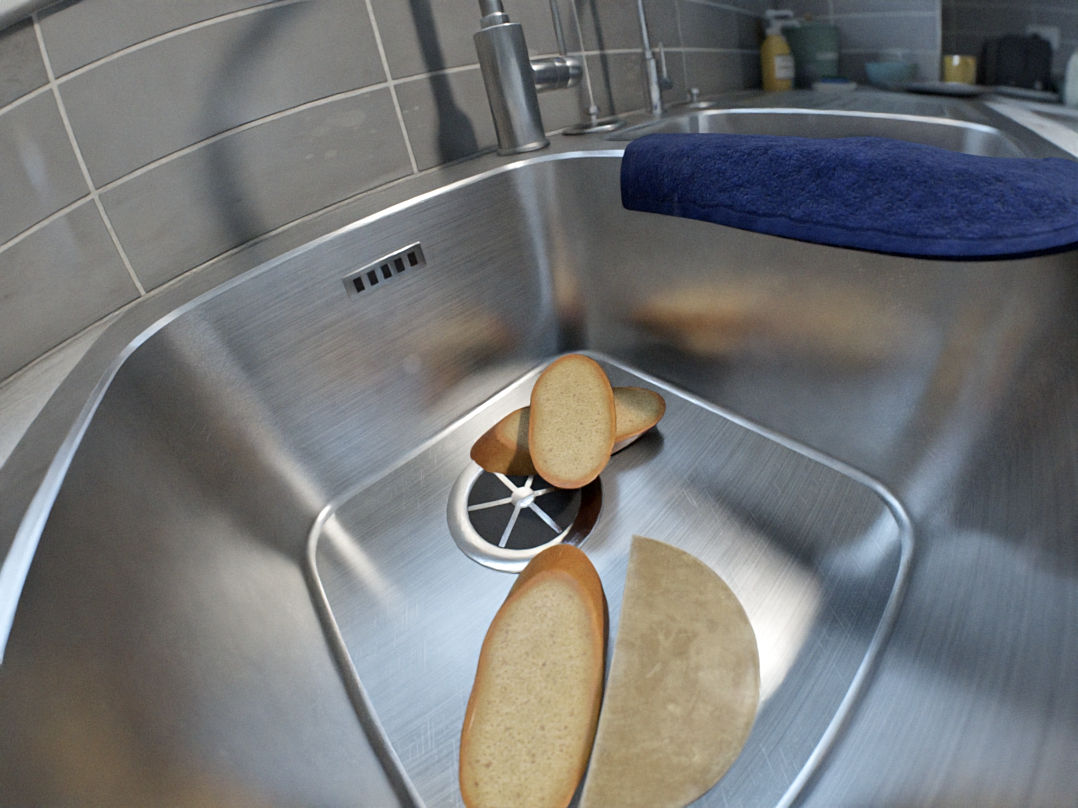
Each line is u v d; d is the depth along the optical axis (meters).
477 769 0.110
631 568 0.171
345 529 0.264
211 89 0.269
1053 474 0.053
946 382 0.131
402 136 0.389
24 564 0.050
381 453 0.305
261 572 0.173
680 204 0.224
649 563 0.171
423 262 0.289
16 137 0.178
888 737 0.059
